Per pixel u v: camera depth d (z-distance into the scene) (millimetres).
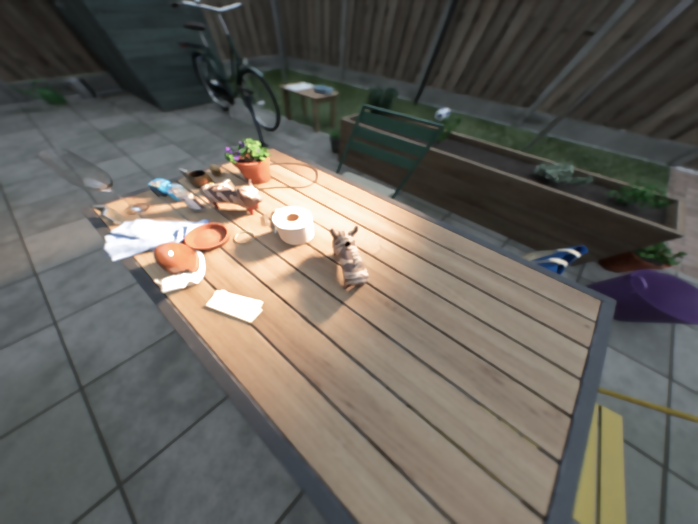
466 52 2700
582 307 479
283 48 4394
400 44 3083
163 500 695
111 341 999
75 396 862
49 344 982
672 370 999
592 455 498
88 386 884
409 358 399
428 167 1527
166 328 1045
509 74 2619
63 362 938
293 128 2640
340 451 314
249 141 642
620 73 2105
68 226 1458
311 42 3925
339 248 457
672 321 955
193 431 805
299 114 2944
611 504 450
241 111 2948
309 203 684
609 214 1062
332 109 2480
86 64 3016
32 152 2066
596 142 2553
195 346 400
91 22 2109
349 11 3187
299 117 2873
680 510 718
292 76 4231
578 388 377
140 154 2108
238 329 422
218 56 2759
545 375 388
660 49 1889
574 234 1232
